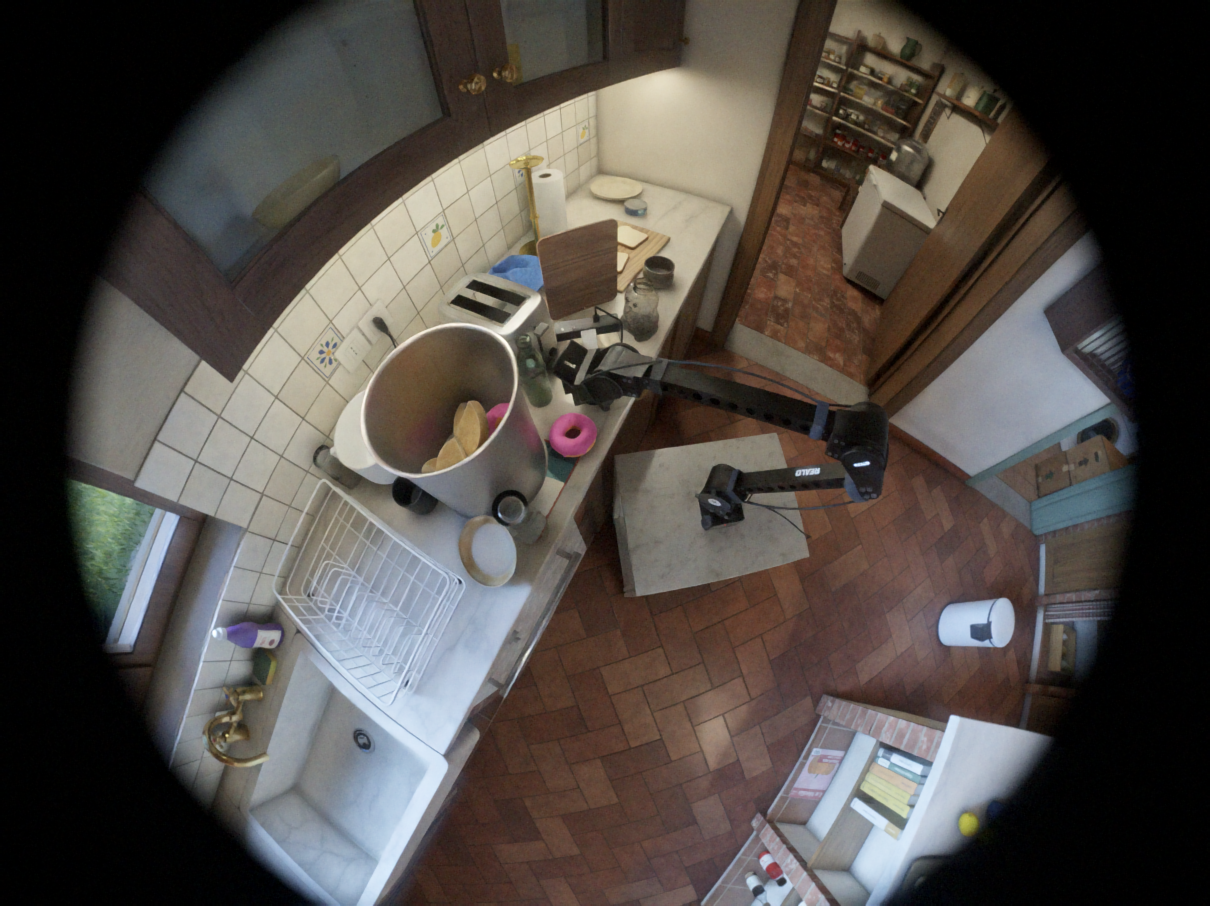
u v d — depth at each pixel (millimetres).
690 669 1393
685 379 528
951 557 1476
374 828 559
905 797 514
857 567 1520
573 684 1380
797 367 1981
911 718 831
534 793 1146
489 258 1040
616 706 1336
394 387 598
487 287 799
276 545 645
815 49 500
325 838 468
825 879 513
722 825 1031
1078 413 744
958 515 1572
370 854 507
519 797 1134
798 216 2690
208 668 425
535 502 780
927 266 1417
